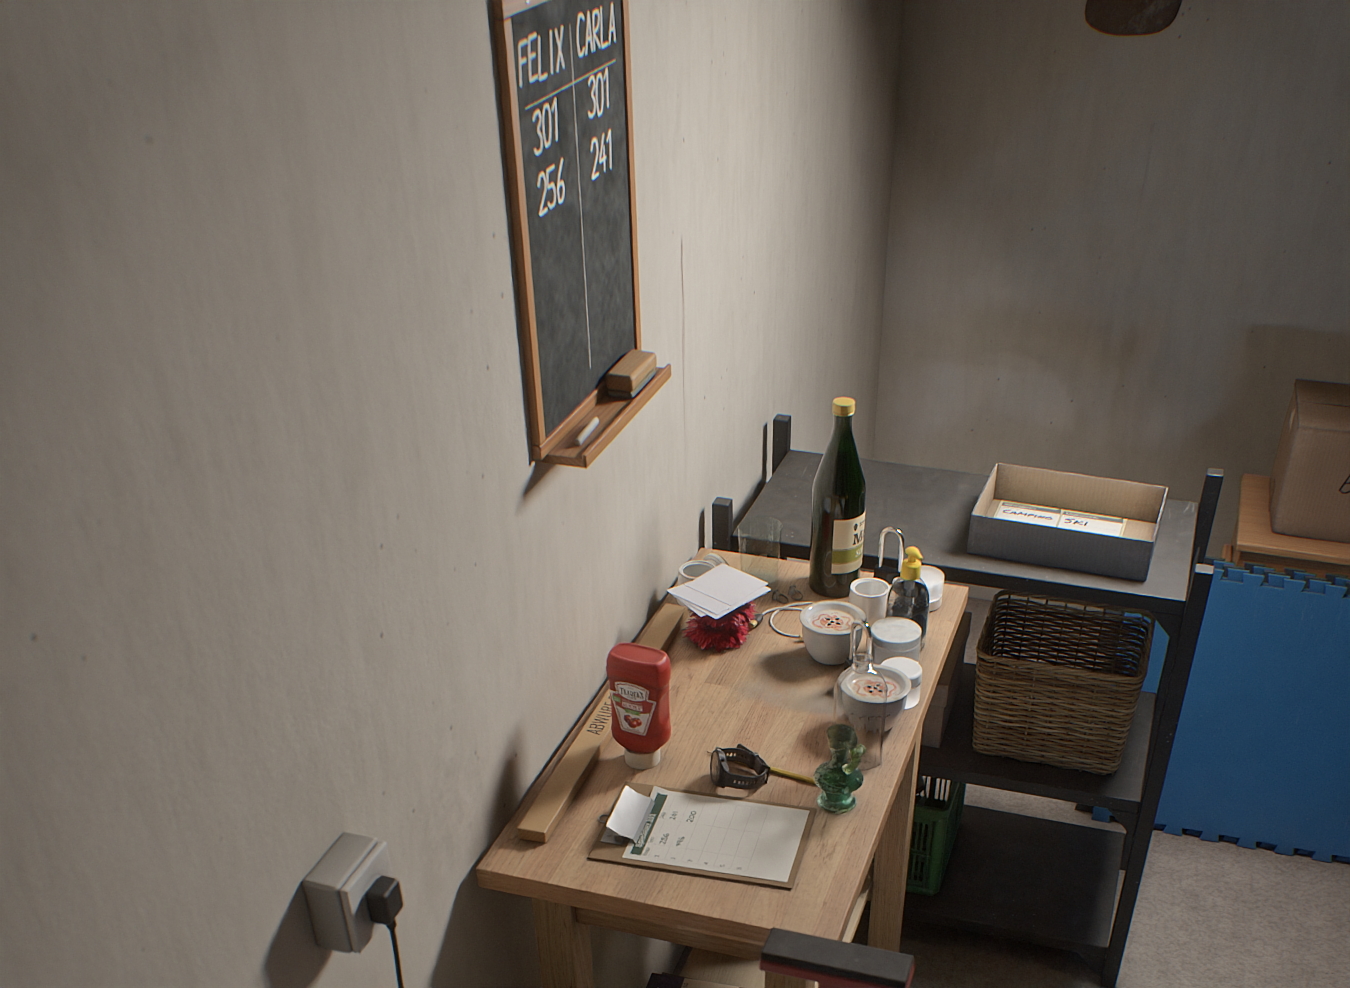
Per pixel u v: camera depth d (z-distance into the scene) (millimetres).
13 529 961
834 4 2658
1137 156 3253
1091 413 3634
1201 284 3377
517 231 1576
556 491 1835
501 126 1510
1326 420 2825
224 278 1122
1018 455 3755
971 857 3002
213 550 1174
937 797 3315
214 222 1098
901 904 2688
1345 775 3041
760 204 2449
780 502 2576
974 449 3779
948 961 2890
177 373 1090
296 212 1195
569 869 1776
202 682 1193
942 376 3686
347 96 1234
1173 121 3190
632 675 1844
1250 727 3050
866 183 3184
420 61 1335
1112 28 3108
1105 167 3285
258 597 1247
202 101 1060
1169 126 3198
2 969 1030
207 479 1149
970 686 2859
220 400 1146
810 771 1940
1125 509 2520
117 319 1017
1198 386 3519
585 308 1792
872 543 2456
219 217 1103
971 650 3821
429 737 1619
